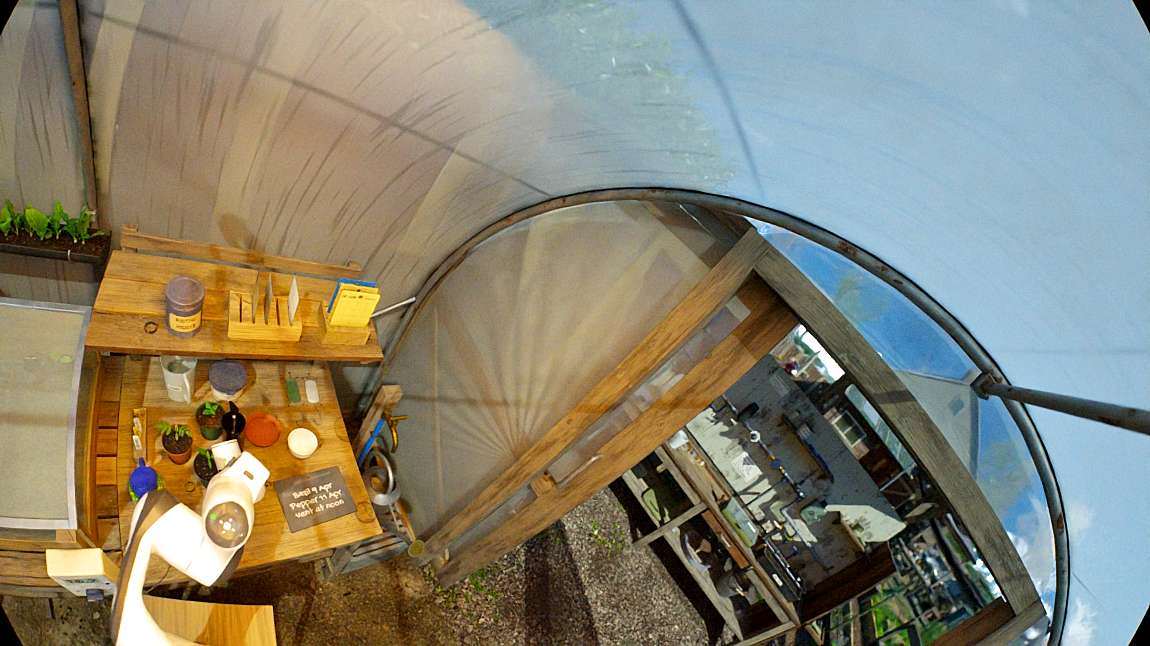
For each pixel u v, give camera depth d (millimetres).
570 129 662
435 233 1523
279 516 744
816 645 2794
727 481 2660
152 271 526
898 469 8216
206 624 471
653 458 2770
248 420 843
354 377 1875
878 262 602
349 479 980
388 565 1432
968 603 6654
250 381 938
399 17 363
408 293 1636
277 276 823
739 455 2618
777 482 2364
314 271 903
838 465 2178
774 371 2534
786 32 235
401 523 1430
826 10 186
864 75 225
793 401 2429
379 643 1116
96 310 372
